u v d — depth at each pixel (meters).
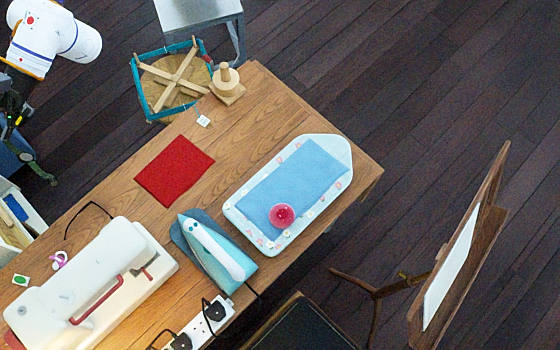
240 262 1.220
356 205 2.144
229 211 1.275
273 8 2.510
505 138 2.272
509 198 2.167
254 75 1.504
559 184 2.195
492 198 1.129
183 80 1.804
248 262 1.227
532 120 2.309
